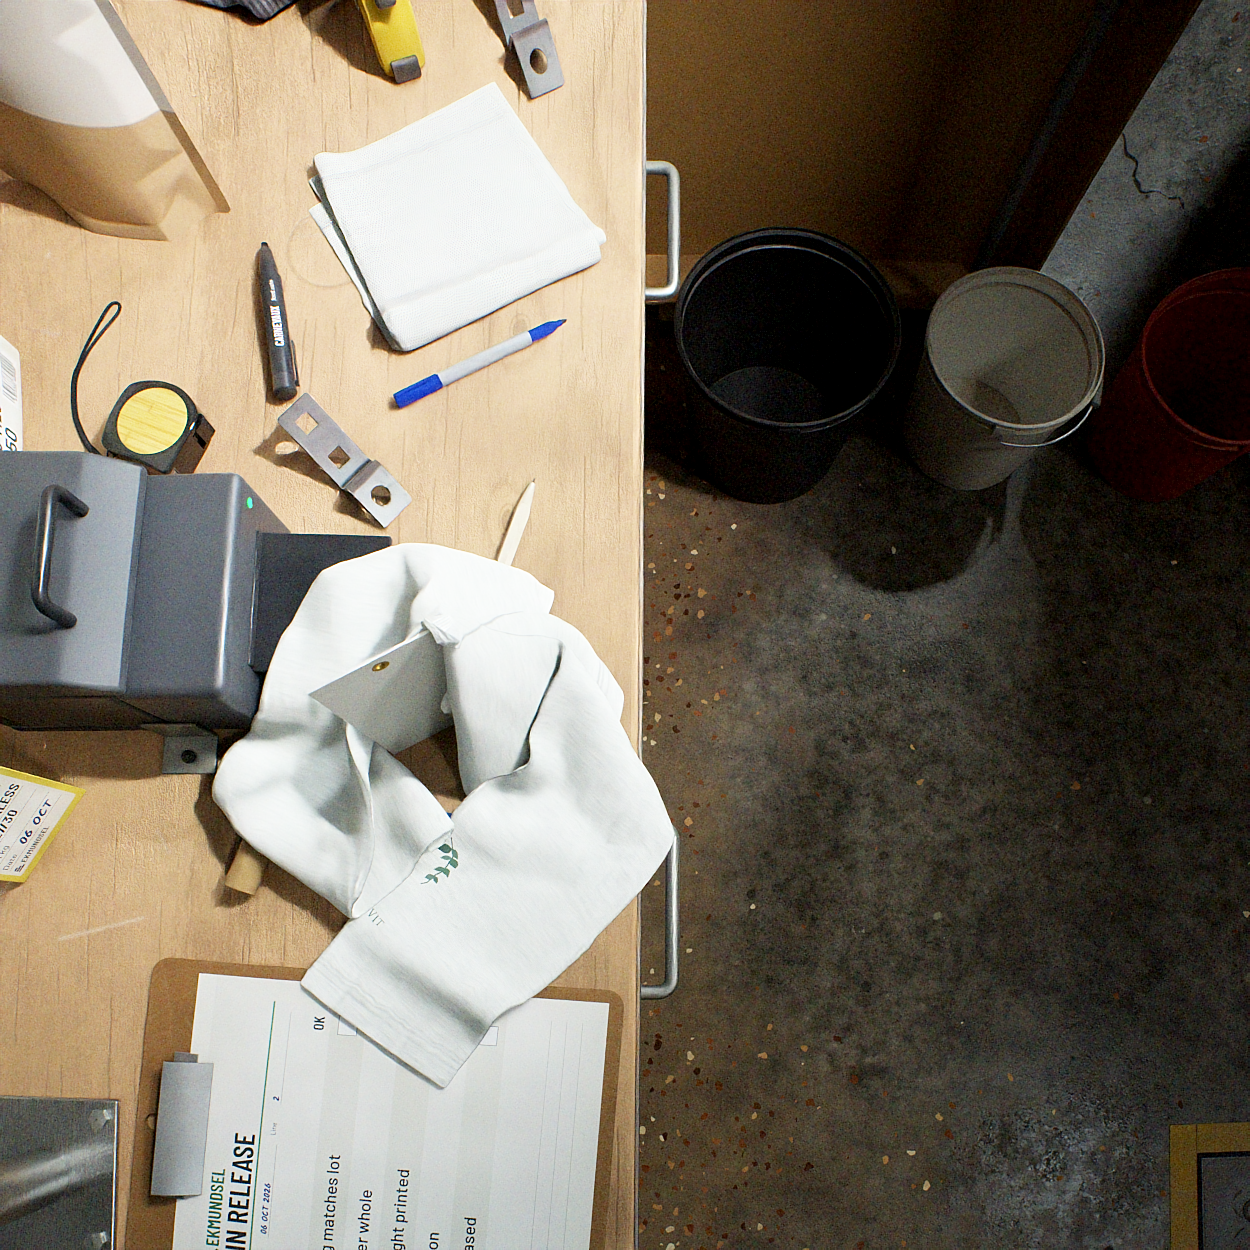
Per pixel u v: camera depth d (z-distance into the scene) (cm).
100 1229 60.1
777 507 162.8
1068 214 139.2
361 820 58.6
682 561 161.7
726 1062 152.0
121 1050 62.0
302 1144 60.9
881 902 155.0
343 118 70.0
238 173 69.5
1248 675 159.4
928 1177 149.9
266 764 61.1
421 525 66.2
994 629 160.3
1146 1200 149.4
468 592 58.5
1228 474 163.7
